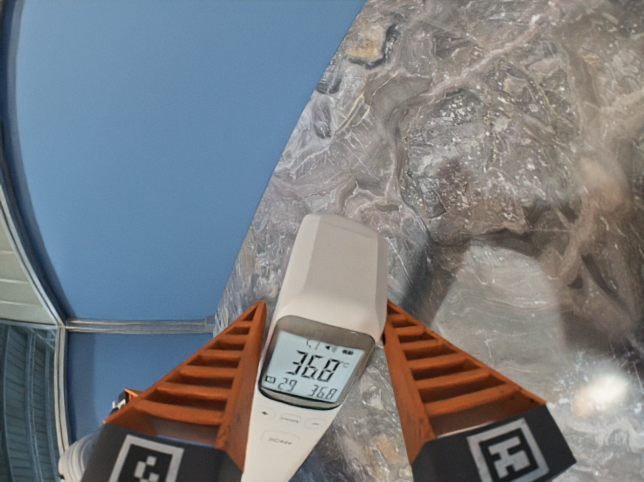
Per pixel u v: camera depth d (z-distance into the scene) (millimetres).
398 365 79
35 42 172
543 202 159
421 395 70
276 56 379
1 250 512
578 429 107
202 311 942
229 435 57
